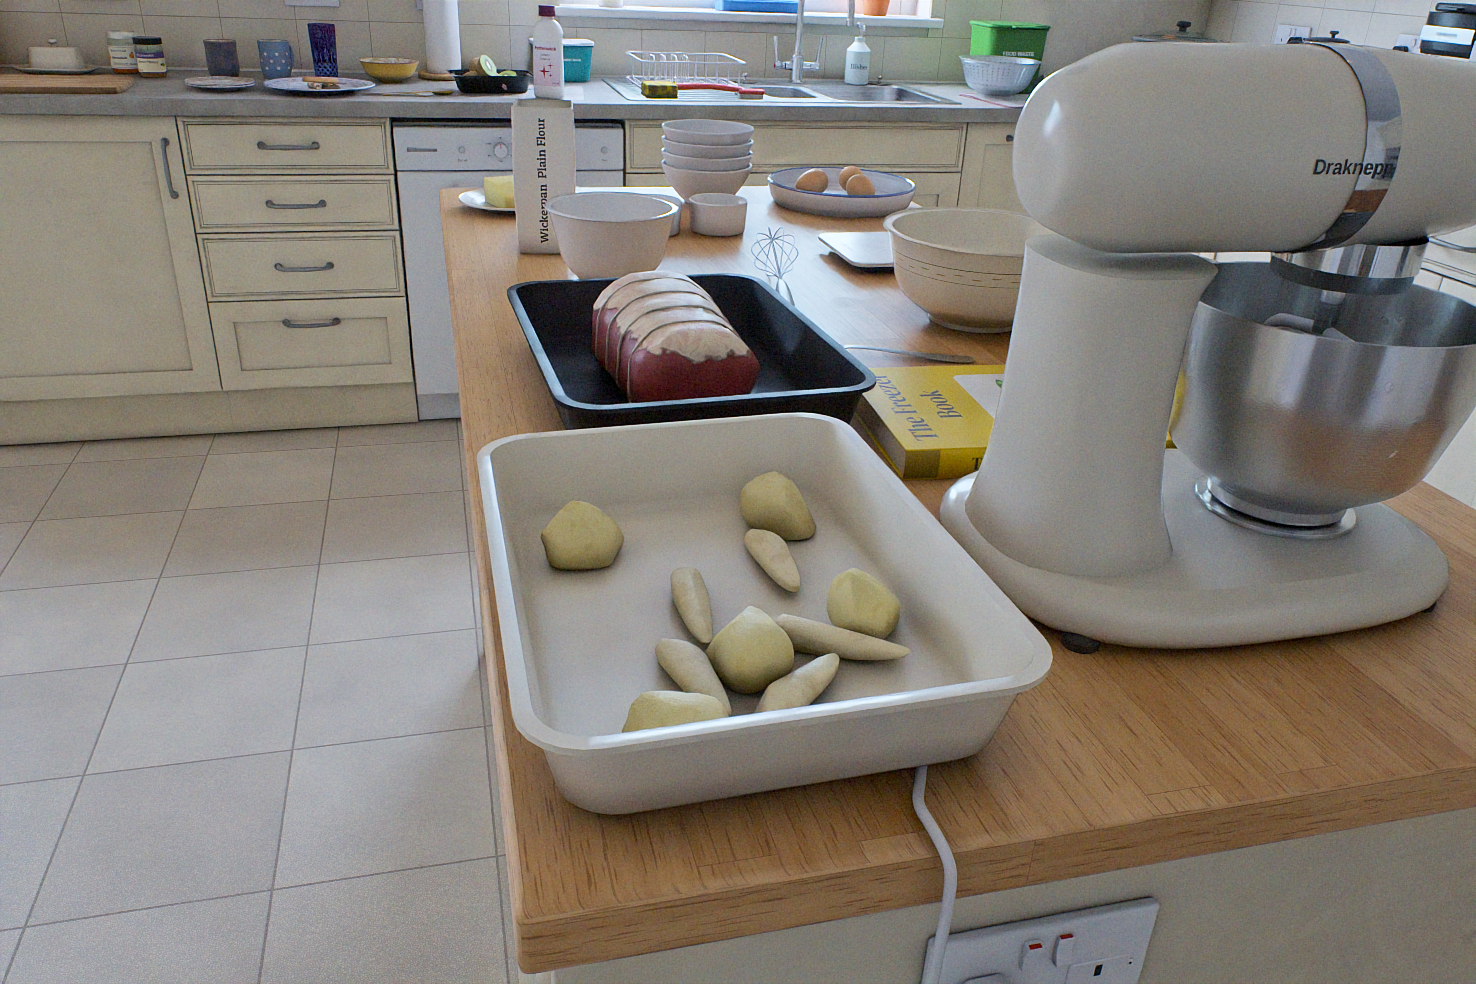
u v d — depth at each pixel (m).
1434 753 0.623
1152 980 0.703
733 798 0.566
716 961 0.594
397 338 3.081
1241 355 0.707
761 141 3.097
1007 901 0.633
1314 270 0.713
